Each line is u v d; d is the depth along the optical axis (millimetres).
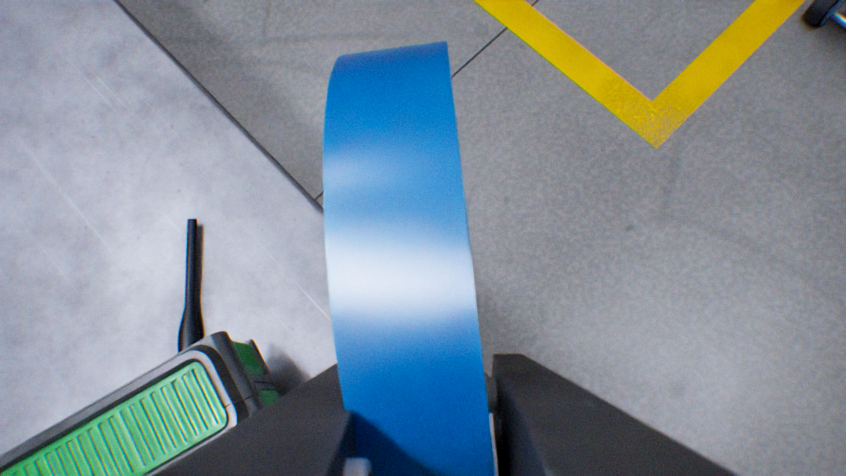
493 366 114
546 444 68
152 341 318
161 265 329
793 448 1112
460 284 79
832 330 1165
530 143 1312
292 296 320
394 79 94
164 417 236
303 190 337
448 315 80
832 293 1184
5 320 326
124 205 340
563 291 1220
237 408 234
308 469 63
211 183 340
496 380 109
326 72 1392
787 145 1273
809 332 1167
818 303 1181
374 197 83
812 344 1160
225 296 322
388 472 86
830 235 1215
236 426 76
